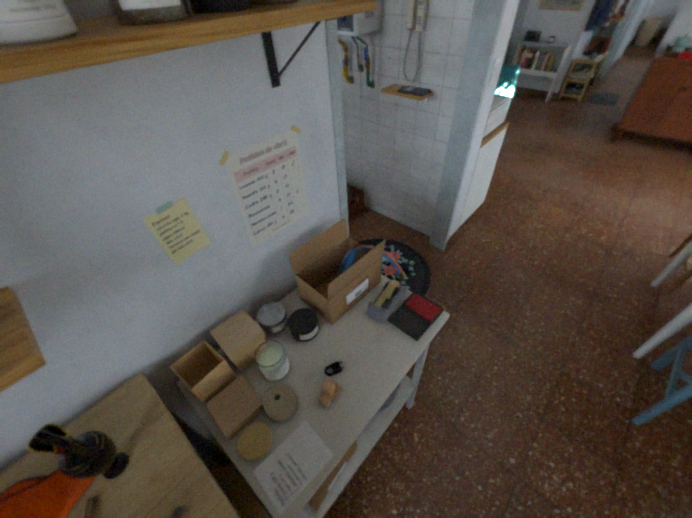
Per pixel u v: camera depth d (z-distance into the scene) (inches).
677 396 47.81
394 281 37.56
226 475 44.09
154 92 20.17
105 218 21.27
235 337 31.40
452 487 49.67
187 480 22.15
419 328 35.72
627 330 68.64
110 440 21.22
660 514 46.35
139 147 20.91
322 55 28.65
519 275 81.48
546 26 160.63
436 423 56.54
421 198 87.94
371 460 52.77
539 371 62.75
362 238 94.71
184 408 35.98
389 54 70.70
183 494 21.57
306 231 38.39
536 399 58.87
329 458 26.82
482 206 104.22
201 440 37.72
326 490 40.06
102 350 25.33
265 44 24.03
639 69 210.67
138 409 25.87
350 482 50.66
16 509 19.92
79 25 14.37
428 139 76.07
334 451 27.21
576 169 119.18
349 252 38.68
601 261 83.95
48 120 17.07
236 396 29.93
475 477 50.49
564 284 78.71
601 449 52.62
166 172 22.92
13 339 16.00
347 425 28.69
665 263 82.52
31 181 17.65
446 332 70.05
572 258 85.18
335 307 35.10
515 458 52.17
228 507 20.97
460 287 79.33
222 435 28.49
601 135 139.68
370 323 36.61
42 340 21.69
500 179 116.10
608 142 134.45
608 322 70.28
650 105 119.02
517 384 61.04
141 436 24.36
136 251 23.84
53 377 23.37
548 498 48.20
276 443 27.85
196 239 27.22
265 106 26.60
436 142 75.08
